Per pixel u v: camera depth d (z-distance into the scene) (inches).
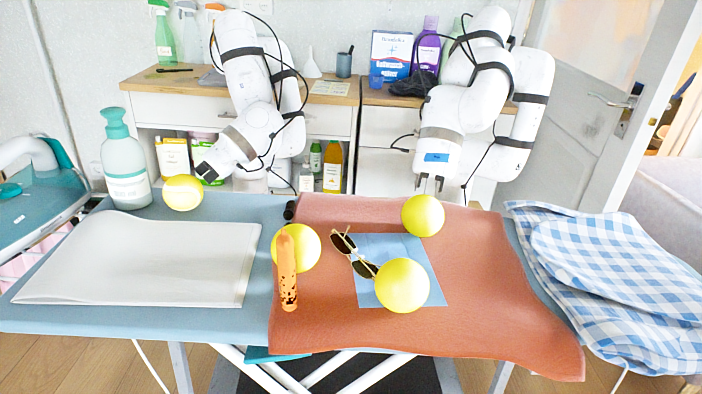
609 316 21.83
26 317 20.49
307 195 32.38
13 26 71.75
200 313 21.34
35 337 62.02
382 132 64.66
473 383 59.62
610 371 63.01
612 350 20.19
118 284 22.58
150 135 69.75
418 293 20.63
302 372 48.06
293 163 82.58
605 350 20.13
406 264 21.14
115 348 61.10
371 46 68.88
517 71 32.58
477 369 61.73
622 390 60.28
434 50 67.89
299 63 73.72
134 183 28.20
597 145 48.61
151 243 25.78
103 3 69.56
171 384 56.62
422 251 27.03
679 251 49.16
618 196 45.87
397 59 68.26
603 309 22.39
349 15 69.61
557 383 60.54
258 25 70.70
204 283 22.97
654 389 60.80
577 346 20.97
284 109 36.82
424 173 27.99
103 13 70.34
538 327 21.67
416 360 50.48
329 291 23.28
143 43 72.62
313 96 60.97
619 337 20.05
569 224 29.07
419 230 27.09
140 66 74.62
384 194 70.26
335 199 31.97
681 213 49.51
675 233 49.93
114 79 75.91
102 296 21.75
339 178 71.14
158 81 62.55
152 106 62.98
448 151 27.45
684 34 37.44
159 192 31.54
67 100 78.10
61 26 71.55
